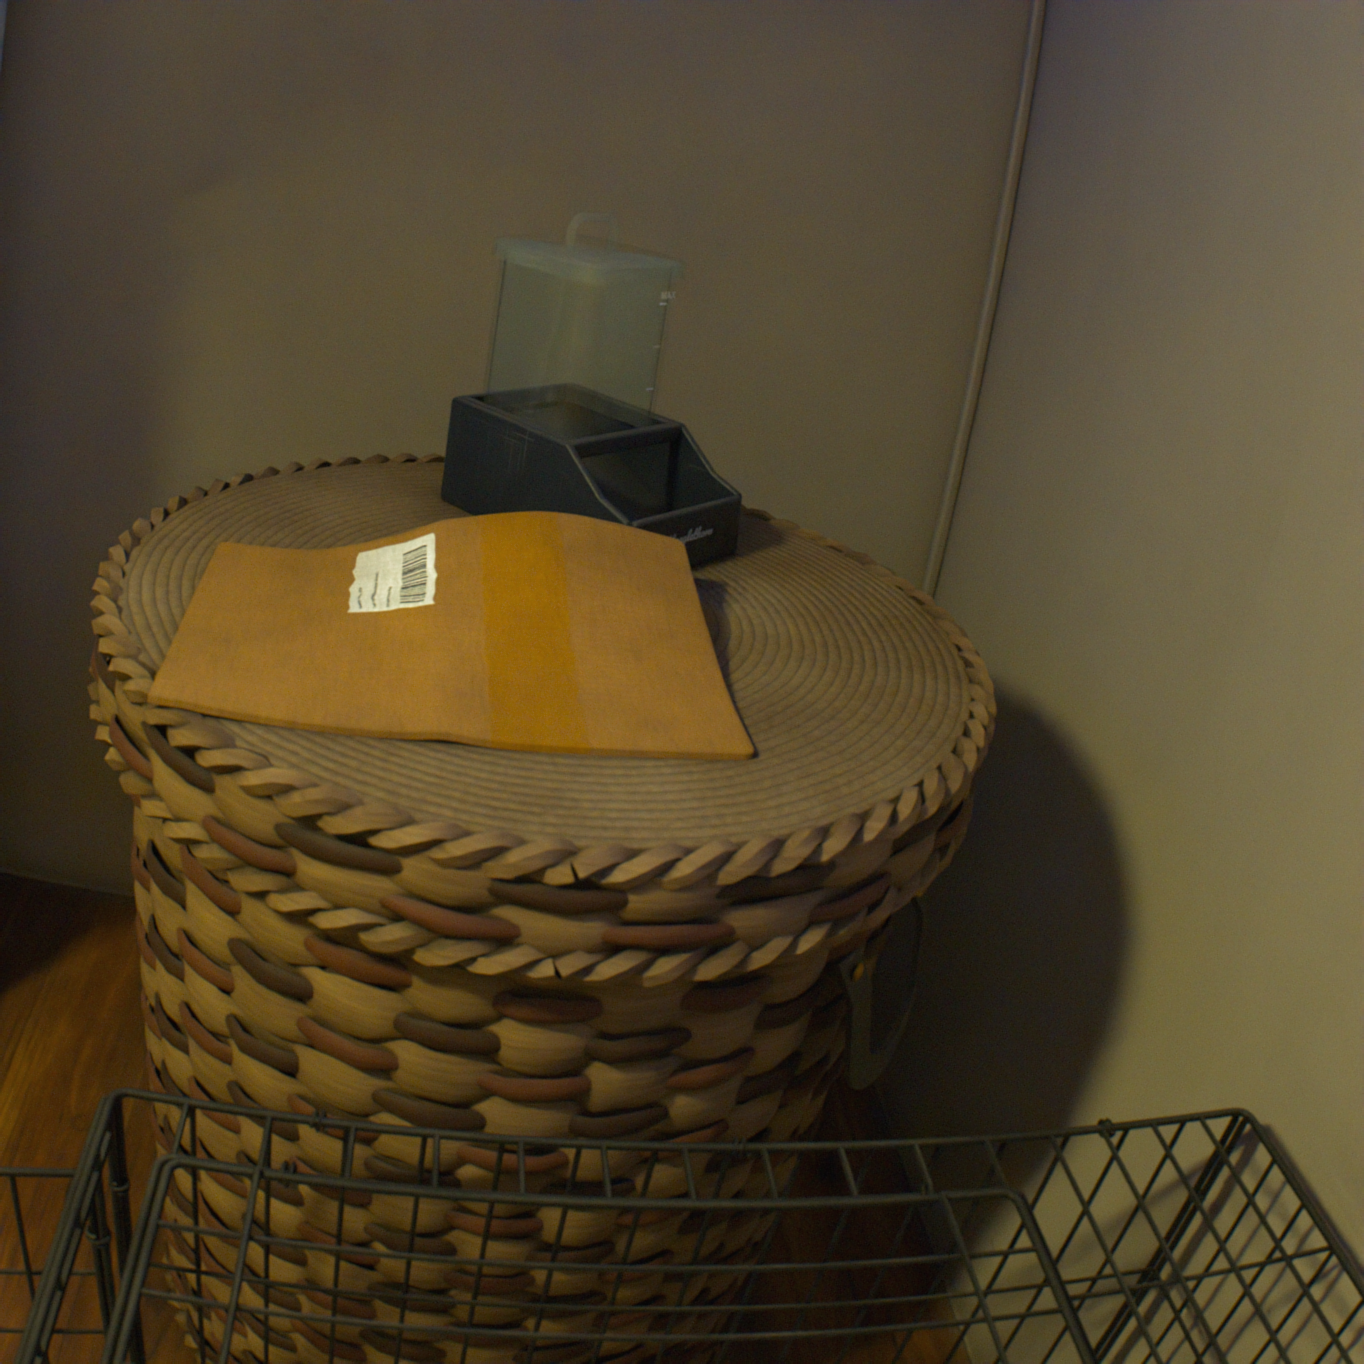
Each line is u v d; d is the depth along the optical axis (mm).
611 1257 625
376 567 764
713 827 556
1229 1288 566
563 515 794
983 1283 852
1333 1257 494
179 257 1204
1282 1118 580
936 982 1103
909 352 1254
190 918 633
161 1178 473
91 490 1245
